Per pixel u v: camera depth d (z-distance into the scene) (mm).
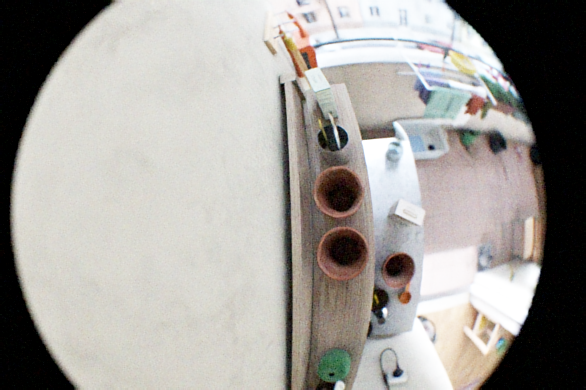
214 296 151
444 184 1105
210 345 129
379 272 640
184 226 130
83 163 50
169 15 64
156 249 103
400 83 761
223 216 177
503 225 614
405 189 624
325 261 298
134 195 89
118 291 68
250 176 230
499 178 661
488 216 777
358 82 876
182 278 121
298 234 301
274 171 300
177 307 110
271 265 265
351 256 331
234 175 198
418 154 1119
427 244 1154
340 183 333
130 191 86
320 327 340
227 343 151
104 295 57
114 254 71
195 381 95
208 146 159
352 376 275
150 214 101
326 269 286
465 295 821
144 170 97
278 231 297
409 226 577
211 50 144
